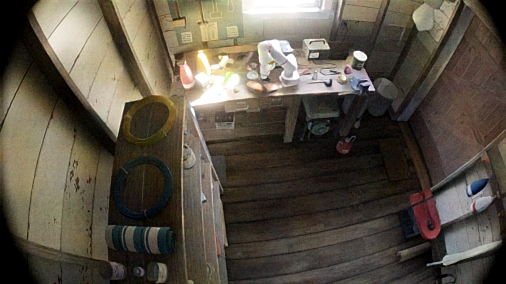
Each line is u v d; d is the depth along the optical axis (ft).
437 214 6.400
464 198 5.504
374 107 9.374
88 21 2.735
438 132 7.488
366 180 8.320
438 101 7.250
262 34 7.275
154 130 3.492
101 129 2.996
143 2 5.070
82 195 2.620
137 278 2.416
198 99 6.454
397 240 7.127
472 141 5.533
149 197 2.975
